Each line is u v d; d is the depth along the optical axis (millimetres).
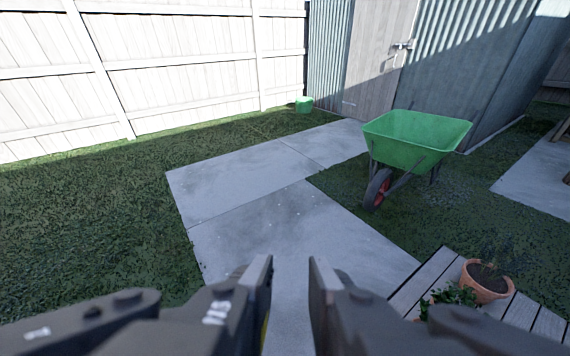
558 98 3975
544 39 2264
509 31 1893
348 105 3613
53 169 2427
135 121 3143
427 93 2600
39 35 2297
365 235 1516
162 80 3103
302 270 1303
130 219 1709
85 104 2752
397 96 2917
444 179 2066
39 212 1836
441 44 2321
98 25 2506
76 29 2369
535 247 1387
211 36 3200
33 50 2312
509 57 1949
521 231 1504
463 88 2290
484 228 1537
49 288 1250
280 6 3565
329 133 3139
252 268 68
